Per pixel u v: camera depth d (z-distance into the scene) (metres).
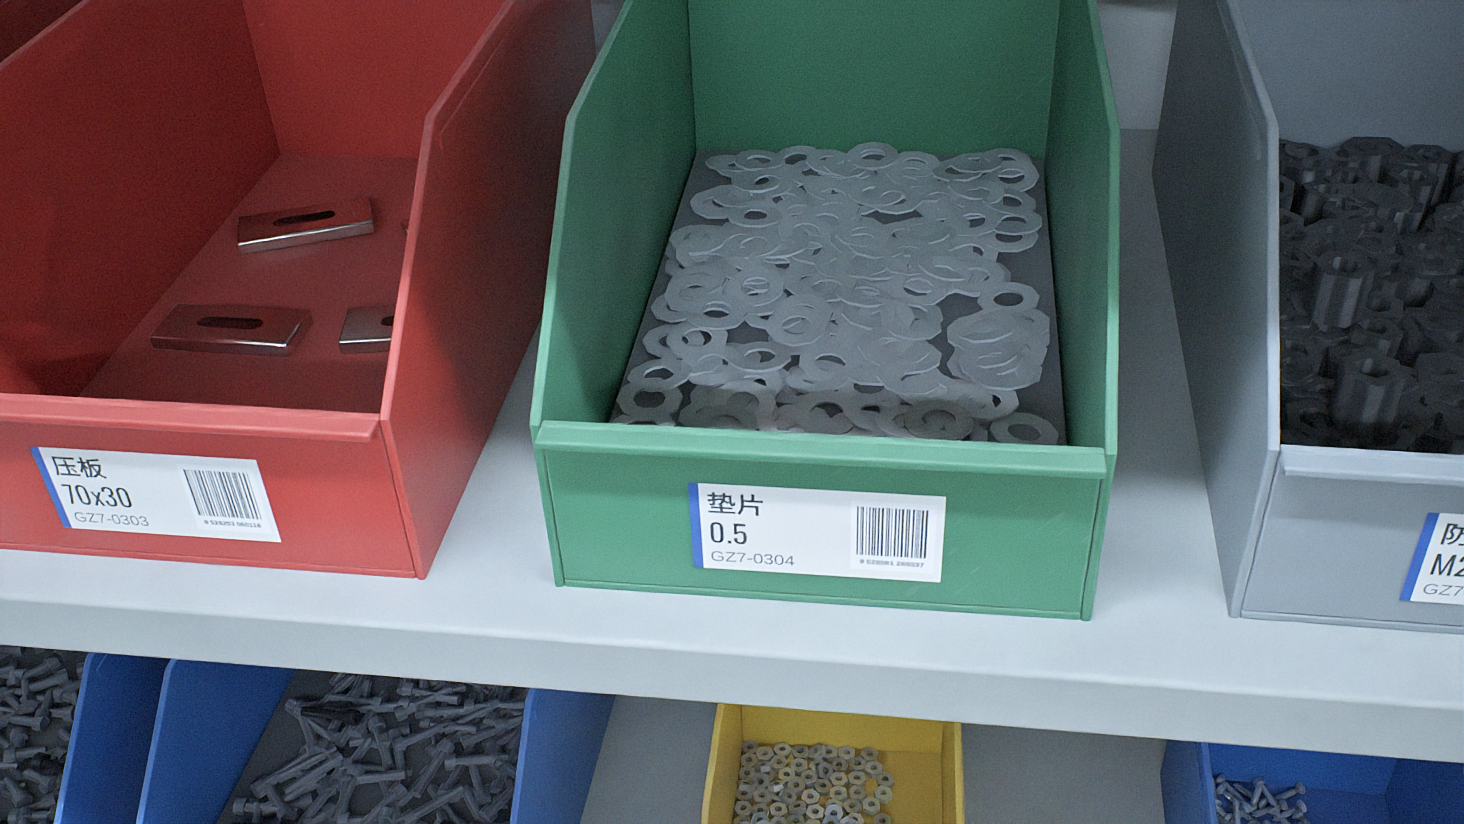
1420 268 0.638
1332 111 0.743
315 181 0.810
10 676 0.884
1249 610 0.515
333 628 0.538
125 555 0.566
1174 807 0.798
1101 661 0.503
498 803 0.800
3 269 0.595
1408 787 0.791
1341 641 0.506
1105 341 0.485
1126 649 0.507
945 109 0.766
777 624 0.524
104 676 0.773
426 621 0.533
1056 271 0.676
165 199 0.717
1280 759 0.826
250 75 0.798
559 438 0.491
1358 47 0.721
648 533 0.521
